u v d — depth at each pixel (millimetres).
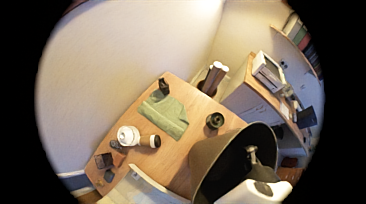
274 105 512
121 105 409
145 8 184
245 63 869
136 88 447
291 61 408
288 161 519
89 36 112
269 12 258
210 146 175
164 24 308
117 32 181
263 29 470
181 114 435
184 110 435
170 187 270
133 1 132
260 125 138
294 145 443
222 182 183
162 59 484
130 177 275
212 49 1225
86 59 145
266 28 432
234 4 458
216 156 109
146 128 402
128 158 325
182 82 529
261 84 611
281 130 824
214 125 386
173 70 685
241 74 834
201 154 180
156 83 523
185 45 582
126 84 366
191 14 373
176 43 484
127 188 239
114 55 230
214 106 462
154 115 416
